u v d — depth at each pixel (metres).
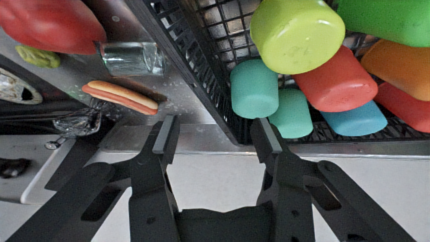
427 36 0.091
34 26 0.130
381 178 0.242
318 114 0.276
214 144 0.333
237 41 0.189
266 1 0.137
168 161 0.086
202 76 0.175
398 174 0.241
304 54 0.109
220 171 0.302
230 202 0.257
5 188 0.280
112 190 0.070
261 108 0.173
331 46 0.102
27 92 0.450
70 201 0.052
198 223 0.051
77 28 0.147
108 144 0.399
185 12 0.137
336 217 0.066
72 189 0.055
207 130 0.369
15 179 0.286
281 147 0.087
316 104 0.159
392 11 0.096
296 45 0.104
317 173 0.073
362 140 0.220
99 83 0.253
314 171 0.075
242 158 0.315
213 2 0.155
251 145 0.268
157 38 0.106
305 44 0.103
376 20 0.109
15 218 0.310
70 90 0.314
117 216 0.275
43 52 0.211
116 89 0.265
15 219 0.308
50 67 0.227
